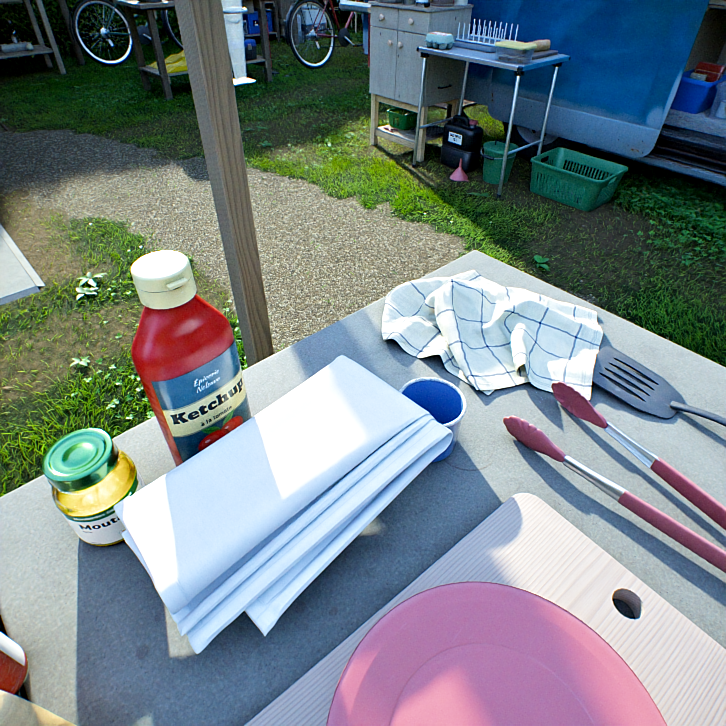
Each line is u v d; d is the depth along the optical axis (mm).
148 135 3870
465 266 727
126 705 313
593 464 459
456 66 3221
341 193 3003
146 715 309
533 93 3082
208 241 2557
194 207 2868
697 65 2775
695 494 413
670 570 382
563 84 2926
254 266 1145
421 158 3443
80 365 1829
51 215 2783
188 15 803
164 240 2564
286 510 340
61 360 1849
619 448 473
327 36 5642
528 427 458
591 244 2564
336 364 447
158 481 363
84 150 3605
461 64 3243
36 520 411
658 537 403
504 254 2467
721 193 2959
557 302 640
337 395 420
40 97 4648
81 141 3750
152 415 1608
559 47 2846
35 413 1646
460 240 2583
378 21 3152
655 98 2600
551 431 489
